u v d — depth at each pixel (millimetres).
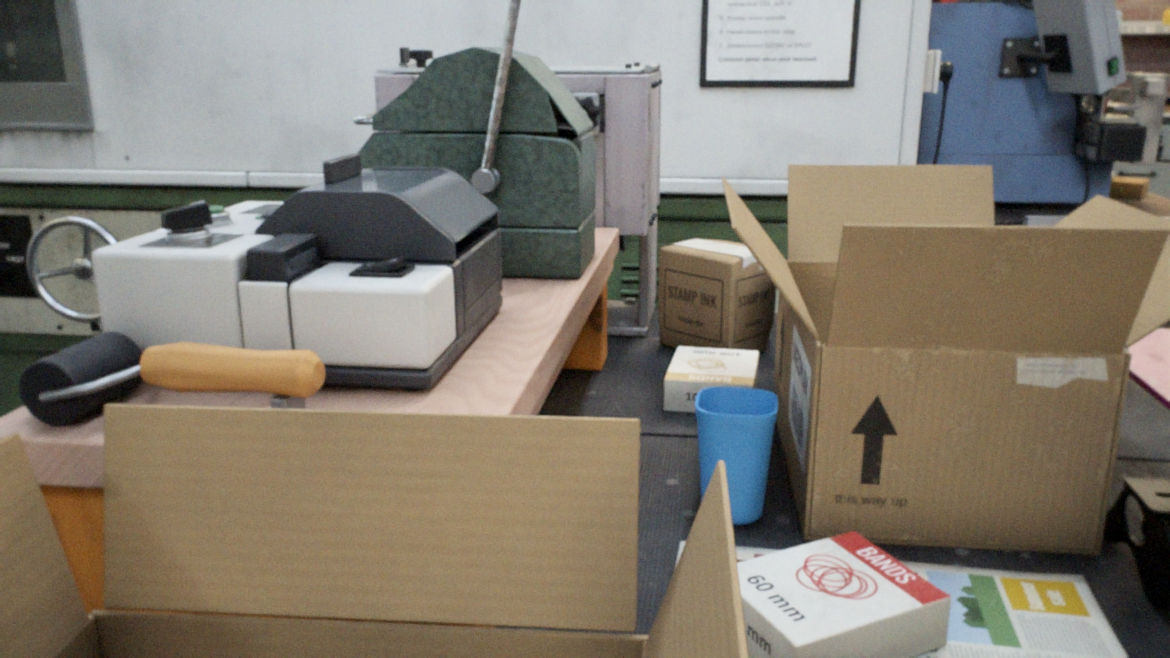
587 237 948
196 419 421
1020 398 704
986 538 737
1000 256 647
